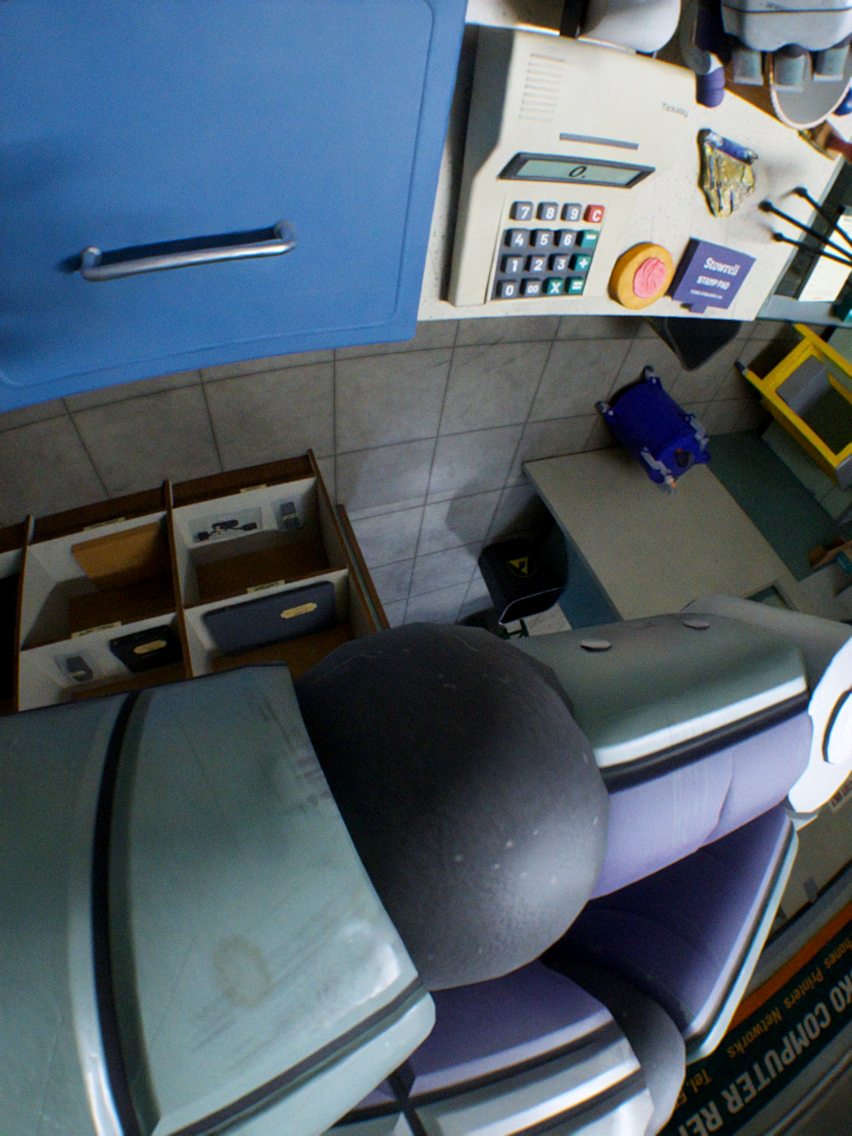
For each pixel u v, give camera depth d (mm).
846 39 123
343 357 1464
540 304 463
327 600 1484
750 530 2210
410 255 297
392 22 178
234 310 283
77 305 235
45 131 159
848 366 1793
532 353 1729
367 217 266
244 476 1637
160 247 232
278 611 1429
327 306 307
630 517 2132
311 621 1548
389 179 251
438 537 2491
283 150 217
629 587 1909
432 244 373
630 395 1998
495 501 2423
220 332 291
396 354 1529
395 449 1882
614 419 2078
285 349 321
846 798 1471
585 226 376
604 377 1971
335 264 284
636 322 1768
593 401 2074
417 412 1769
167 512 1481
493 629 3826
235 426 1510
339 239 271
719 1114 895
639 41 226
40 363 250
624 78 249
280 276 277
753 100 251
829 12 114
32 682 1175
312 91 196
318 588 1428
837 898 1295
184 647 1241
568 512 2094
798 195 421
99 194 195
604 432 2291
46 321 233
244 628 1433
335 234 268
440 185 333
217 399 1403
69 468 1349
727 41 163
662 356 1984
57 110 154
